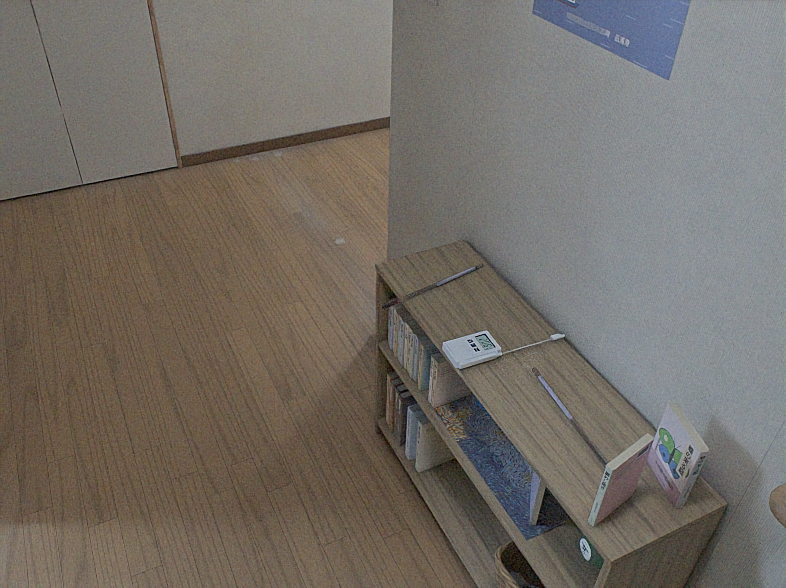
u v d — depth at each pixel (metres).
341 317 2.519
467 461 1.567
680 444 1.153
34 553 1.778
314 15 3.223
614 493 1.135
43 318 2.484
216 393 2.219
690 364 1.211
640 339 1.311
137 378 2.263
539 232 1.518
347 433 2.102
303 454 2.038
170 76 3.094
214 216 3.026
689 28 1.034
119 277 2.677
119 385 2.238
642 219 1.225
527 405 1.368
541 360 1.467
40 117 2.950
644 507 1.191
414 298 1.621
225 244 2.863
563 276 1.480
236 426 2.115
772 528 1.140
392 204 2.204
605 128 1.249
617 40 1.167
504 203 1.614
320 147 3.549
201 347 2.383
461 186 1.775
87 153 3.122
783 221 0.977
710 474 1.237
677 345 1.228
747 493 1.170
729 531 1.231
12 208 3.045
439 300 1.617
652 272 1.236
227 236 2.909
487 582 1.670
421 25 1.746
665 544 1.177
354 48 3.404
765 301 1.038
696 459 1.112
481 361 1.448
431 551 1.803
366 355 2.367
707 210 1.091
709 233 1.099
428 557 1.790
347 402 2.199
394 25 1.876
